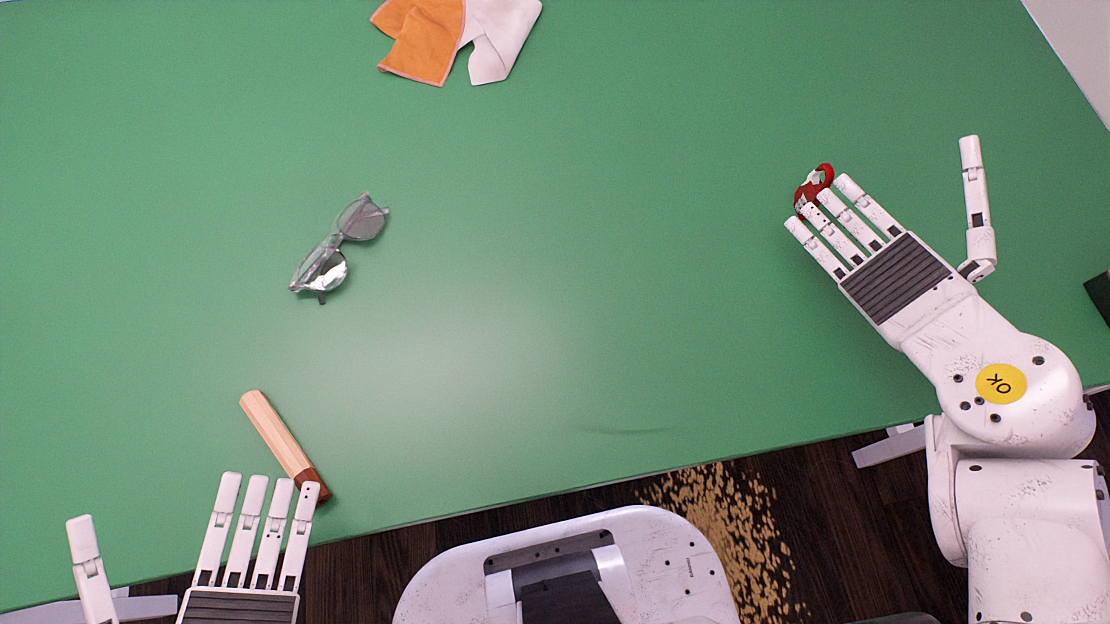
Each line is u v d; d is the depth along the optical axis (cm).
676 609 94.3
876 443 128.4
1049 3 81.1
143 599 117.0
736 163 74.9
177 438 62.3
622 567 85.4
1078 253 70.1
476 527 134.6
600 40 82.4
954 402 47.1
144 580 57.8
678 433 62.4
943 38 82.3
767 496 137.0
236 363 65.3
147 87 79.4
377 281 68.9
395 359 65.4
